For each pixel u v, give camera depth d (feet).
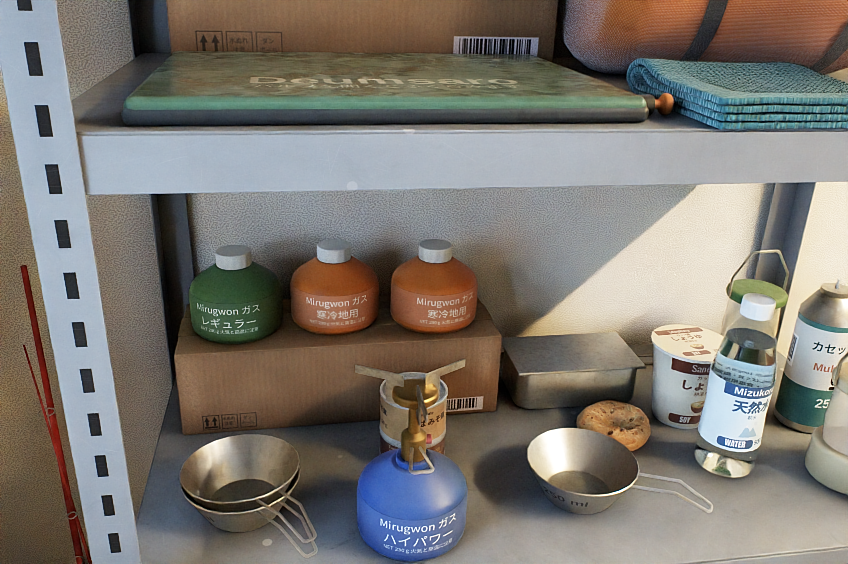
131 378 3.472
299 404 2.996
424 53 2.571
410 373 2.906
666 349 3.000
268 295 2.908
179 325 3.365
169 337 3.303
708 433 2.797
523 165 1.784
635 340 3.843
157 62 2.646
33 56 1.514
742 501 2.695
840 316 2.902
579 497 2.502
